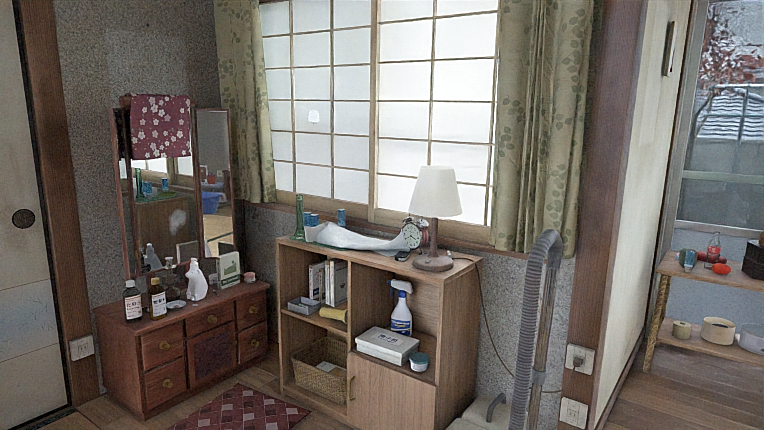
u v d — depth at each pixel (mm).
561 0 1391
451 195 1537
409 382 1644
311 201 2296
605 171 1475
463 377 1752
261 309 2288
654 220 2404
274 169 2444
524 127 1530
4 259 1744
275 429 1833
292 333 2088
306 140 2281
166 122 2039
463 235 1809
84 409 1985
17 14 1672
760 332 2198
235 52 2198
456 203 1548
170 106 2038
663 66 1921
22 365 1839
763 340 2151
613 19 1395
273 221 2430
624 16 1378
